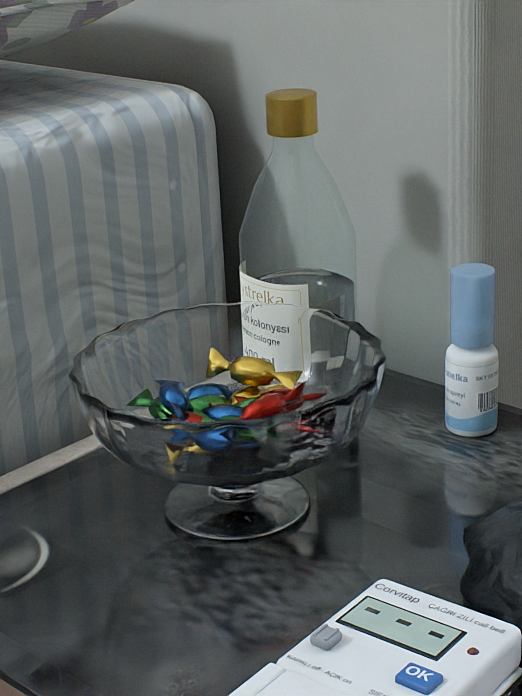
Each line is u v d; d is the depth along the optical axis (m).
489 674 0.574
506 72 0.845
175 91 0.931
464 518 0.738
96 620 0.663
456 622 0.599
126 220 0.895
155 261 0.924
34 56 1.122
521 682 0.599
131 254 0.906
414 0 0.835
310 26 0.901
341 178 0.924
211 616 0.661
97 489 0.791
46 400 0.880
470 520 0.735
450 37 0.826
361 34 0.873
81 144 0.858
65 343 0.876
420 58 0.846
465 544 0.659
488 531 0.649
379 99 0.879
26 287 0.847
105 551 0.724
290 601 0.670
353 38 0.878
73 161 0.853
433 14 0.828
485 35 0.824
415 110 0.861
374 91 0.880
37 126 0.846
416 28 0.841
